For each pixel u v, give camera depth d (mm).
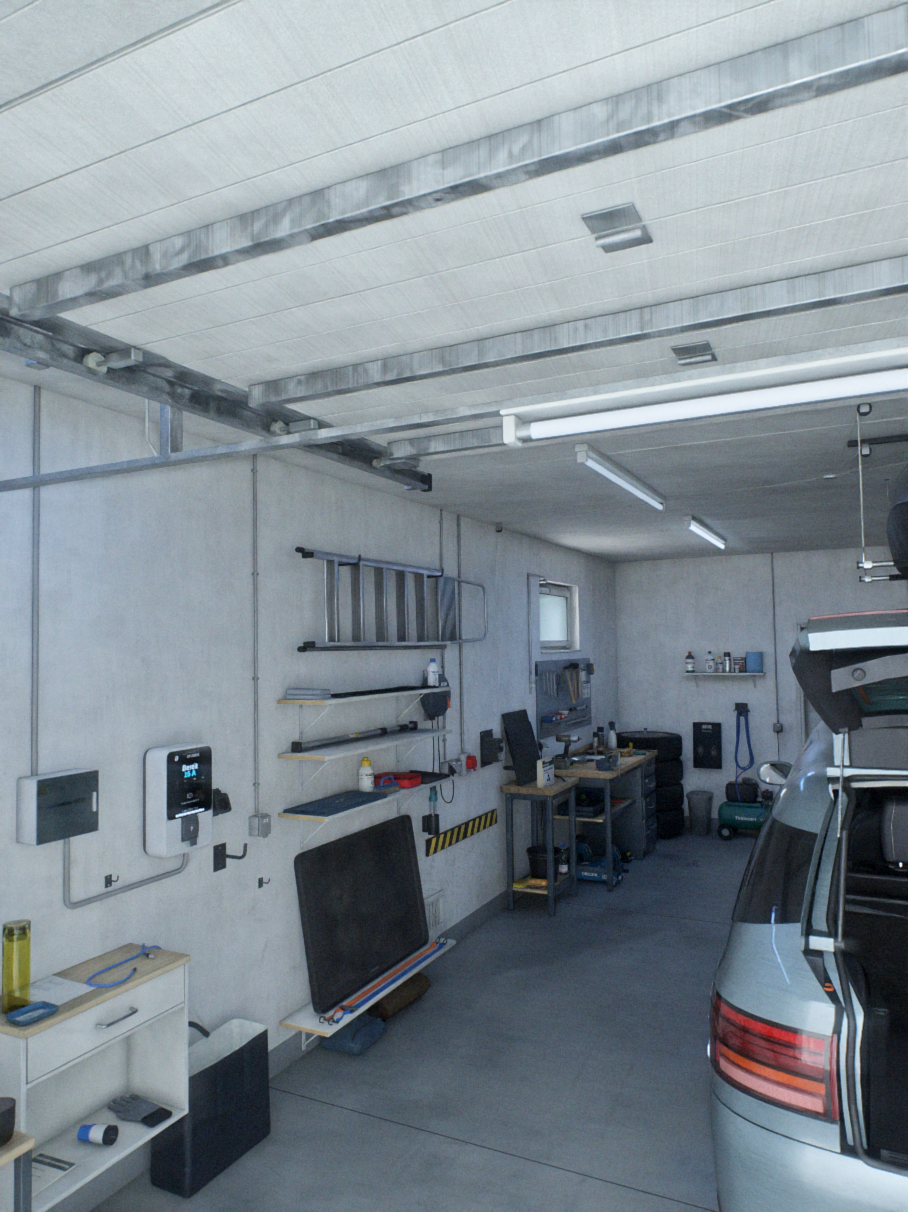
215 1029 3300
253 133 930
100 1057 2804
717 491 4741
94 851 2822
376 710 4455
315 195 1045
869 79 789
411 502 4882
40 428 2696
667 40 797
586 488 4584
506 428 1450
